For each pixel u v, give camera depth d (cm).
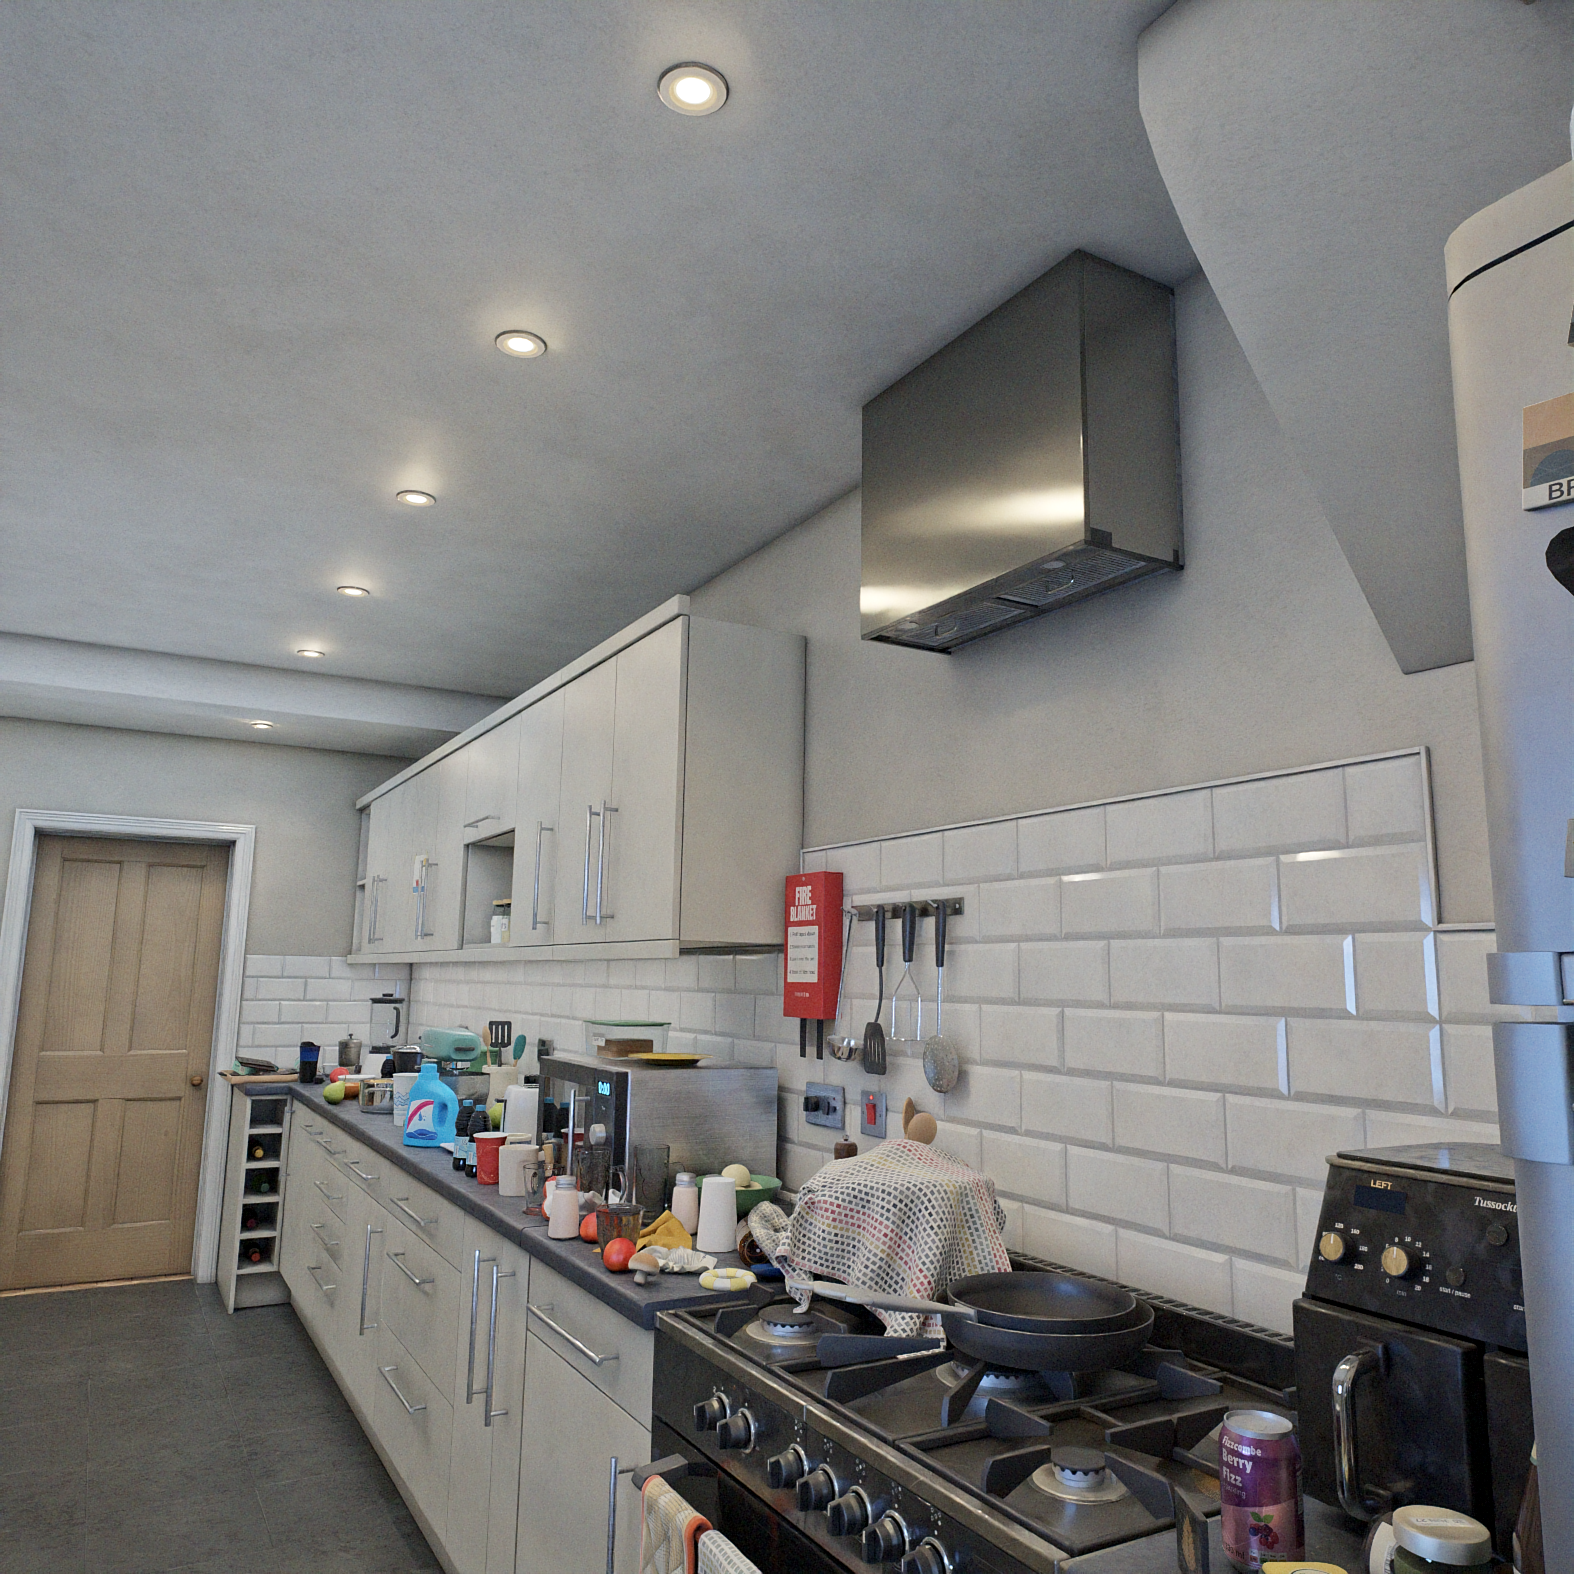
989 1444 131.6
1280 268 132.8
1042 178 163.7
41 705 505.2
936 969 224.5
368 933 544.2
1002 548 187.6
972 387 198.5
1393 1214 110.9
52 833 545.6
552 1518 207.6
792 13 136.4
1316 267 130.0
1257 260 134.1
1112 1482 120.8
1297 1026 156.1
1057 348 180.6
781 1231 206.0
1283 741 163.1
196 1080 558.7
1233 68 127.0
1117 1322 146.2
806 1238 174.0
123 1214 543.6
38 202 172.4
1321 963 154.0
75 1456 344.3
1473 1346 100.2
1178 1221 169.9
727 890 262.4
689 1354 167.4
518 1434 226.7
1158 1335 164.9
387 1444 313.1
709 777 263.9
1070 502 174.7
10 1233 521.1
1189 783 176.7
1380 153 119.8
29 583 344.3
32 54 144.4
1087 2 134.2
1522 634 67.9
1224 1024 166.2
